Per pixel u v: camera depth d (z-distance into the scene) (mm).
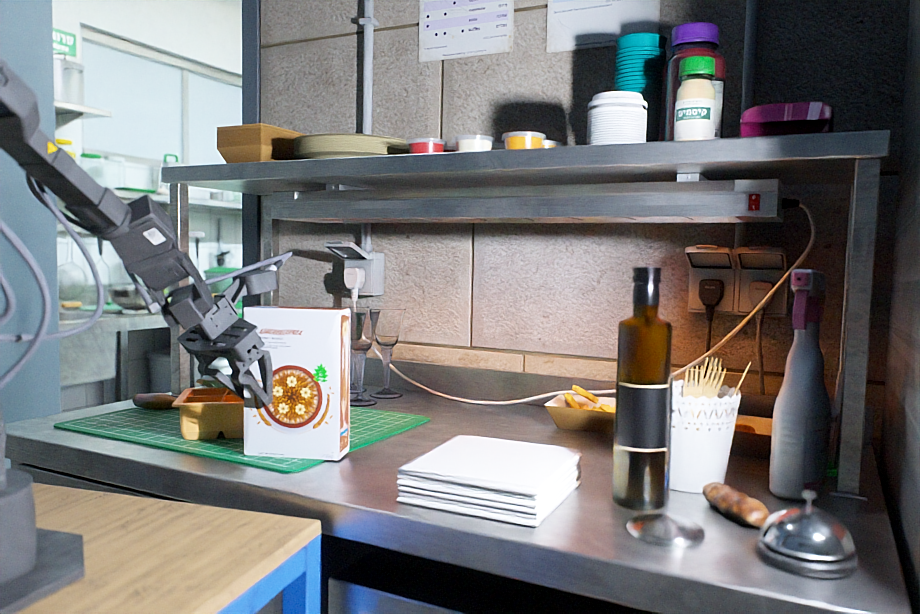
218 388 1146
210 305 872
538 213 1088
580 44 1324
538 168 1005
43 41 2266
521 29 1377
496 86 1406
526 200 1095
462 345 1473
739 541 714
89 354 2857
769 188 943
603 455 1018
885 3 1110
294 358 949
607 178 1100
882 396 1141
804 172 976
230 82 4360
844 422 863
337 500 807
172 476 914
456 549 735
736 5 1205
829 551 631
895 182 1117
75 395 3497
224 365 3495
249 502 858
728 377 1244
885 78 1116
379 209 1214
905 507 747
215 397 1091
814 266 1174
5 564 610
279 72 1642
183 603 599
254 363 957
